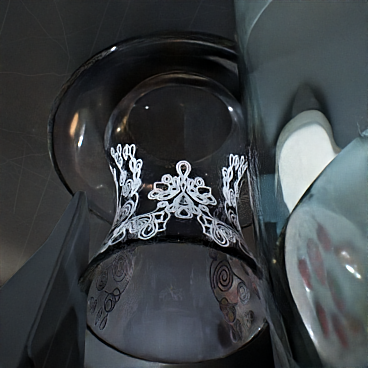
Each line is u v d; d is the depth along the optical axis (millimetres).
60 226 192
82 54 268
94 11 256
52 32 263
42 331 157
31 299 162
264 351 383
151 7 255
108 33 262
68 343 180
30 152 300
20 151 299
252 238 327
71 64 271
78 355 190
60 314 174
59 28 261
